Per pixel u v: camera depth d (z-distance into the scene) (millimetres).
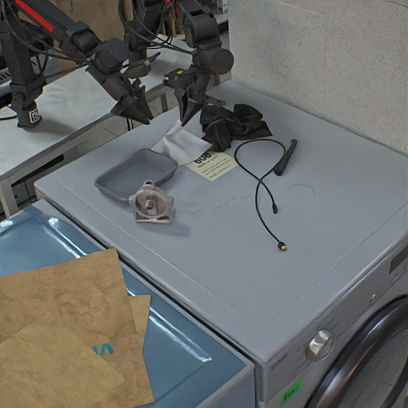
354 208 1376
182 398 1023
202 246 1316
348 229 1324
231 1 1747
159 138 1650
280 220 1363
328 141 1586
